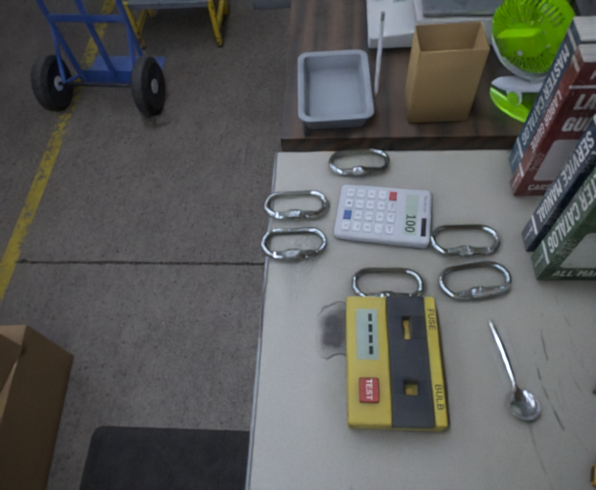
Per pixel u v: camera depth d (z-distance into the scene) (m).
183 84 2.332
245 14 2.577
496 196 0.798
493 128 0.898
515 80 0.910
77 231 1.936
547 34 0.786
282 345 0.693
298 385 0.663
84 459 1.498
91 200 2.011
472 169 0.829
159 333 1.693
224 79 2.331
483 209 0.787
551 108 0.653
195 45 2.474
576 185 0.597
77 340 1.699
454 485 0.590
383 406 0.604
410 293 0.721
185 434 1.511
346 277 0.741
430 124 0.913
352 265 0.751
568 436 0.609
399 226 0.761
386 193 0.795
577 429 0.613
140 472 1.461
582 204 0.581
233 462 1.459
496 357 0.665
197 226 1.910
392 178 0.831
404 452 0.612
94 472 1.470
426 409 0.599
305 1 1.131
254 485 0.604
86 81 2.359
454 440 0.616
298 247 0.774
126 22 2.031
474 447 0.610
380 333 0.652
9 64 2.495
